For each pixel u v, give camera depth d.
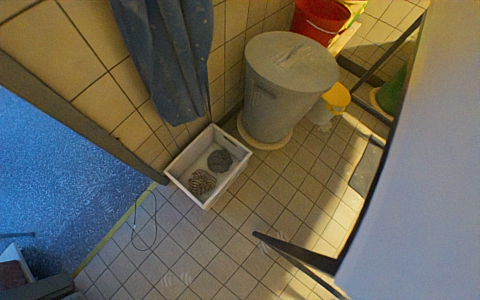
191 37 0.324
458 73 0.176
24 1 0.159
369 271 0.144
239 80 0.873
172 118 0.610
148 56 0.304
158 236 0.920
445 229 0.104
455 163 0.124
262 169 1.042
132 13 0.235
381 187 0.214
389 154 0.239
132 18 0.241
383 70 1.140
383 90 1.043
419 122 0.203
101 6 0.230
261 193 0.995
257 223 0.939
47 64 0.224
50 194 1.003
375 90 1.163
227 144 0.964
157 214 0.962
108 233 0.920
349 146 1.090
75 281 0.823
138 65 0.321
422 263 0.105
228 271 0.856
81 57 0.260
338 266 0.205
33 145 1.145
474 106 0.133
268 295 0.807
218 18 0.452
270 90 0.560
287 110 0.629
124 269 0.855
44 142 1.150
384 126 1.152
